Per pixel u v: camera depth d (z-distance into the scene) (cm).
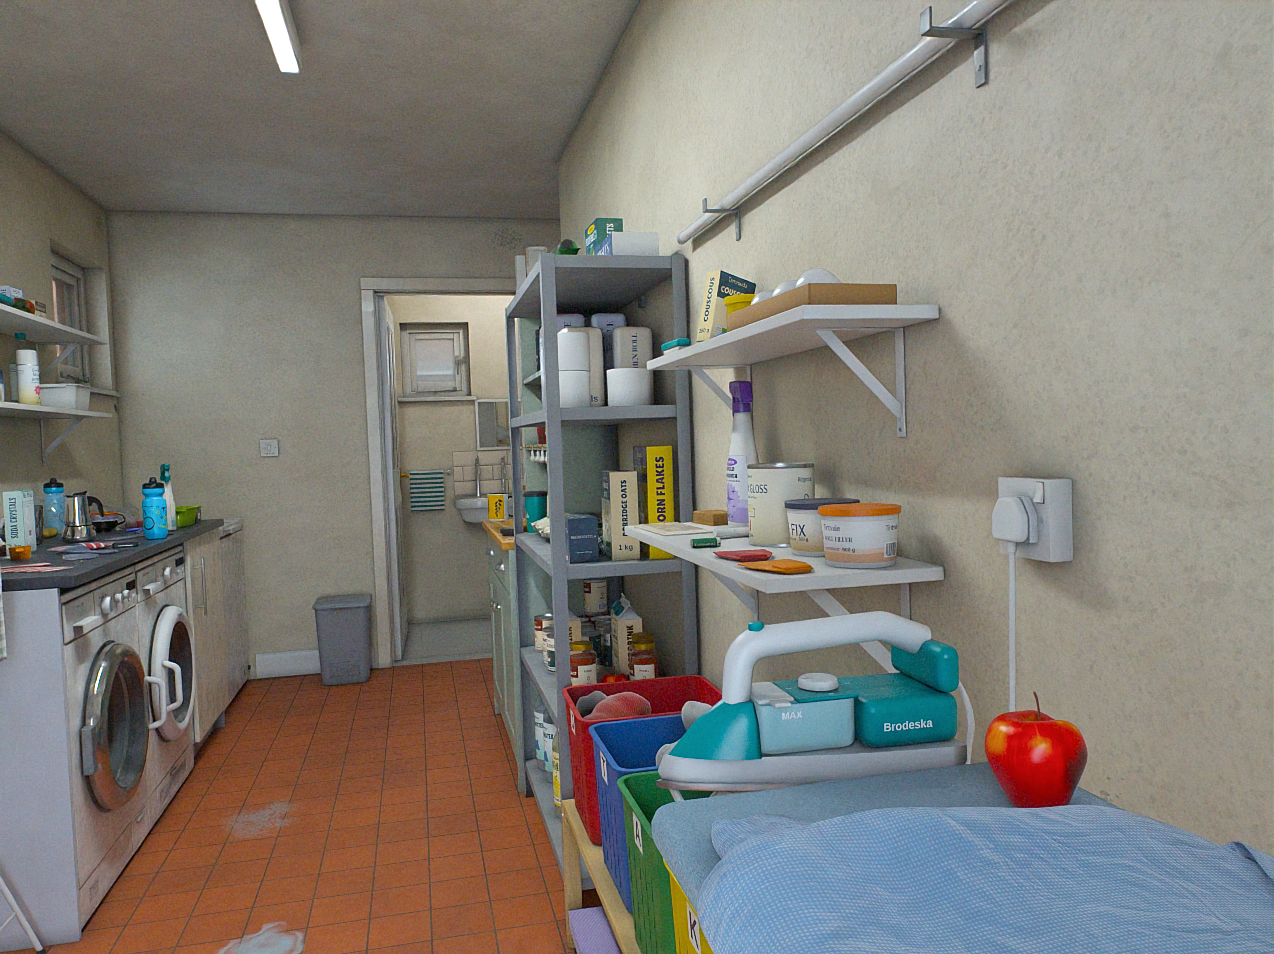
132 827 271.7
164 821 299.7
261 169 401.3
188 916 237.6
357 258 488.0
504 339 627.9
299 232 481.0
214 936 227.3
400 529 577.7
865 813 60.0
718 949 51.3
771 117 171.1
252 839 283.4
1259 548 75.7
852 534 121.3
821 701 84.3
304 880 255.2
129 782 258.7
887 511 120.8
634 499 230.1
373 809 303.5
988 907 53.3
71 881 226.3
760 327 129.5
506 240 505.4
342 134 360.3
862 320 119.1
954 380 117.2
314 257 483.1
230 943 223.8
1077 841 59.9
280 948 220.6
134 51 279.8
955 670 85.0
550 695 249.2
